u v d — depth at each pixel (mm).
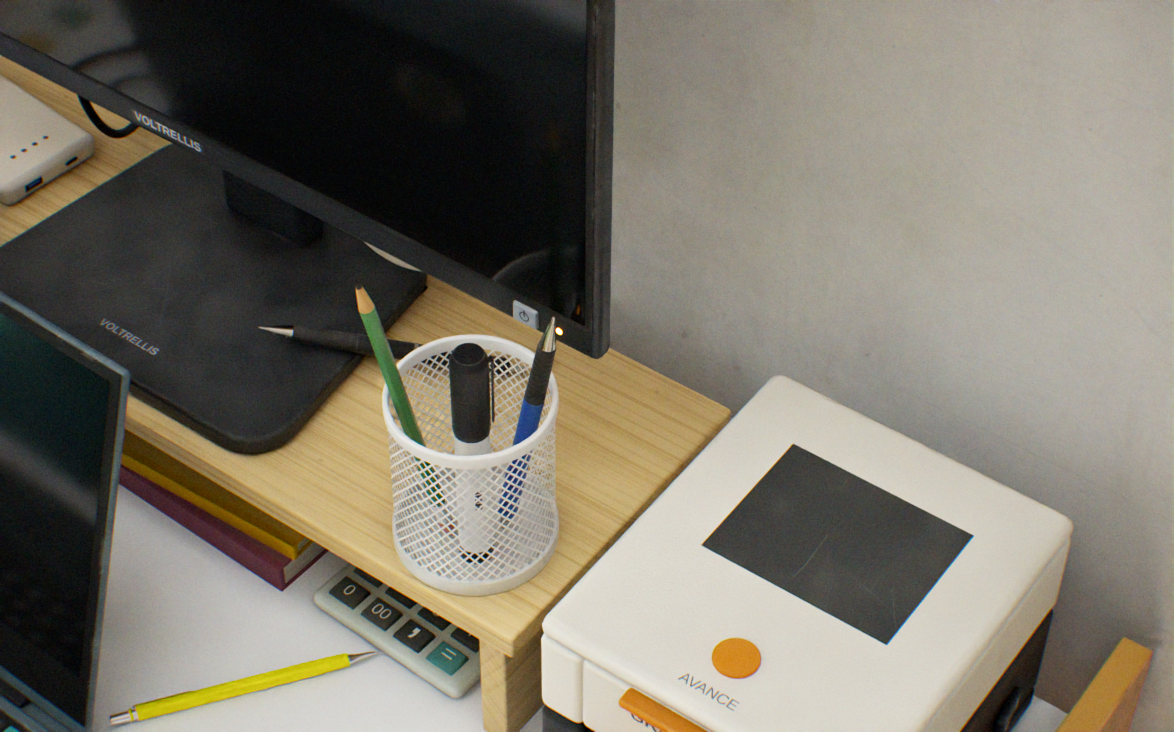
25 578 1127
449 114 1011
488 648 1112
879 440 1106
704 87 1150
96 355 1044
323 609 1214
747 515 1071
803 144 1131
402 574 1113
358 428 1182
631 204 1237
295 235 1255
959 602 1035
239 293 1234
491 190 1025
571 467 1163
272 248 1260
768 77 1118
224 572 1240
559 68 948
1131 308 1062
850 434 1109
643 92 1179
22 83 1388
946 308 1137
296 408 1172
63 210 1282
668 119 1180
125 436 1271
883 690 999
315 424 1184
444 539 1125
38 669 1146
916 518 1070
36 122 1335
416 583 1109
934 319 1147
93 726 1165
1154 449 1106
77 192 1315
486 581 1097
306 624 1214
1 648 1159
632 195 1232
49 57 1187
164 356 1199
